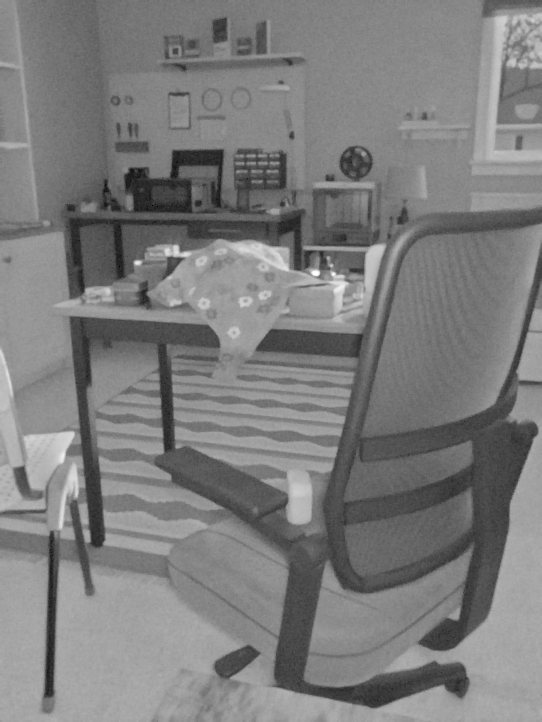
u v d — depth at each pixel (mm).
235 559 1126
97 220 4316
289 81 4354
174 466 974
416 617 1033
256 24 4246
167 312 1720
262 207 4367
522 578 1878
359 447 873
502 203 4174
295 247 4563
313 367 3806
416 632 1041
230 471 952
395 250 759
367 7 4129
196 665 1562
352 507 896
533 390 3413
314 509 1308
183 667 1556
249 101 4406
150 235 4949
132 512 2240
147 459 2640
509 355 1006
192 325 1748
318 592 862
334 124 4372
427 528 993
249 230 4033
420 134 4225
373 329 789
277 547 1183
